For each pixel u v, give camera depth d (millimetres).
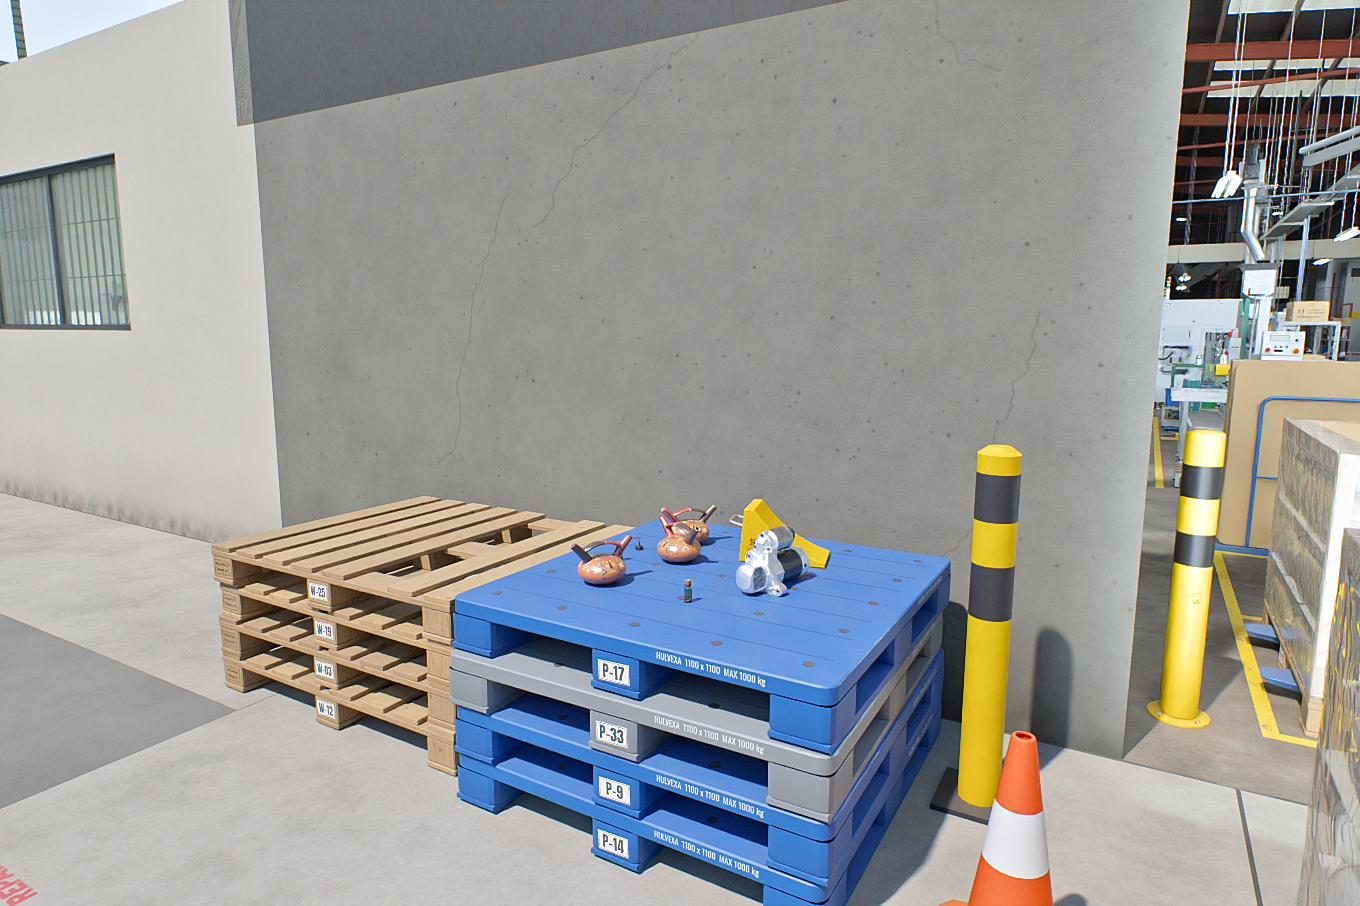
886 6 2563
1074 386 2425
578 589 2235
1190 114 17726
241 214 4388
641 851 1954
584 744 1981
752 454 2999
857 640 1877
